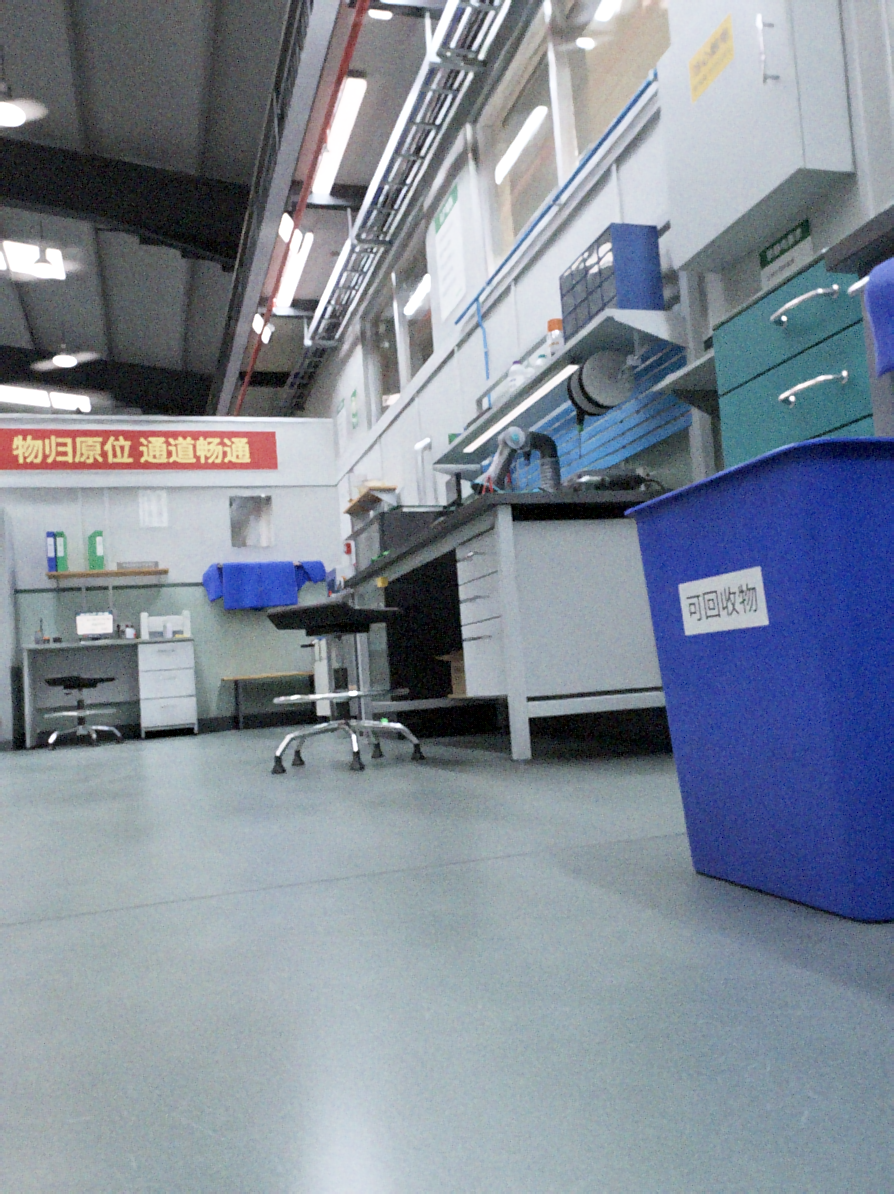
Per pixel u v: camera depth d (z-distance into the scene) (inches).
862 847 36.08
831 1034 25.91
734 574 41.31
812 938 34.70
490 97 186.33
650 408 126.56
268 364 379.67
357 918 42.47
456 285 204.75
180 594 317.04
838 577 36.26
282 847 63.84
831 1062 24.16
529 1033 27.37
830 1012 27.48
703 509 43.10
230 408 433.26
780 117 93.65
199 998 32.91
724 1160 19.80
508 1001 30.16
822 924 36.41
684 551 44.88
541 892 44.87
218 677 317.73
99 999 33.77
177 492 320.19
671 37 122.72
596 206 143.43
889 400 50.53
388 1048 27.03
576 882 46.47
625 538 112.39
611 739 141.95
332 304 292.71
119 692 305.58
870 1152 19.80
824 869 37.70
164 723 288.12
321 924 41.89
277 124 293.67
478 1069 25.13
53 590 306.17
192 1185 20.41
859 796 36.08
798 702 38.16
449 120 204.83
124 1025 30.82
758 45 96.48
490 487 116.66
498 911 41.81
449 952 36.06
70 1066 27.72
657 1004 28.98
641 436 133.52
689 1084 23.40
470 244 195.82
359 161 239.94
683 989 30.16
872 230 49.47
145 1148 22.26
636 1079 23.86
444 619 187.10
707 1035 26.35
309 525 331.66
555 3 160.33
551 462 146.31
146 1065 27.27
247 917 44.34
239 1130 22.74
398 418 254.46
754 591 40.10
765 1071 23.86
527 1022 28.24
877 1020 26.70
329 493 334.85
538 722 171.74
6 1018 32.60
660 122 125.82
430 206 219.93
